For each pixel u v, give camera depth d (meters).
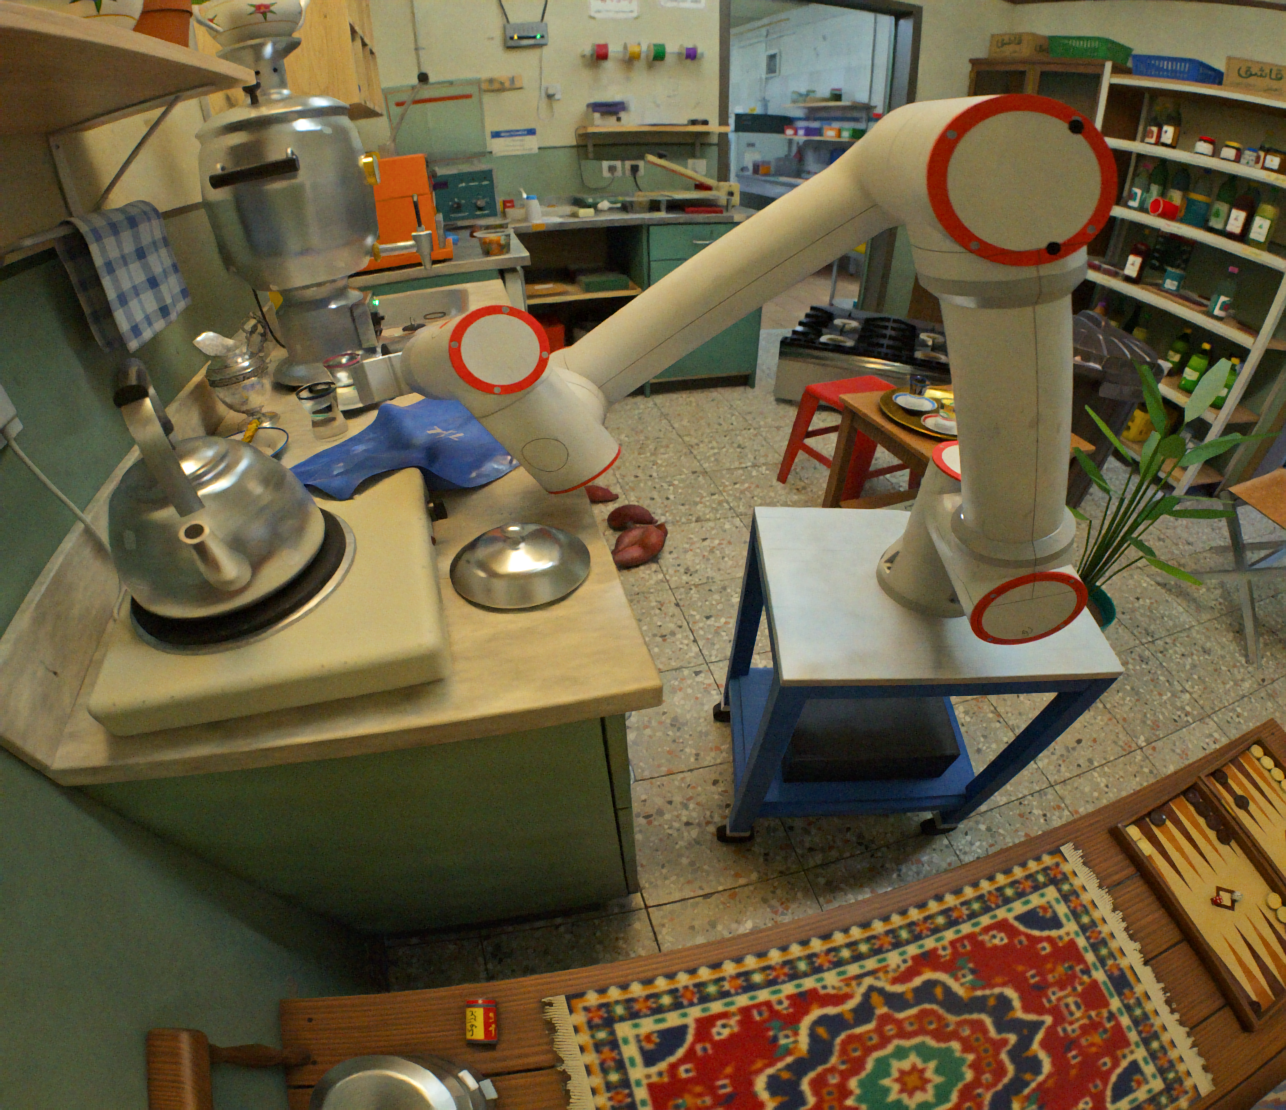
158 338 0.670
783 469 2.065
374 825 0.544
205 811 0.468
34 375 0.427
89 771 0.377
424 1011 0.567
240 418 0.832
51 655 0.401
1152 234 1.911
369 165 0.699
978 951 0.590
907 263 3.003
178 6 0.316
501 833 0.615
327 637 0.398
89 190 0.477
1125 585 1.657
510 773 0.510
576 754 0.507
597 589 0.516
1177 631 1.494
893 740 0.955
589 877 0.815
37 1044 0.234
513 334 0.441
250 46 0.500
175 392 0.716
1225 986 0.473
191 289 0.765
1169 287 1.796
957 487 0.611
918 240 0.334
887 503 1.713
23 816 0.333
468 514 0.605
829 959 0.605
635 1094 0.491
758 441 2.334
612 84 2.060
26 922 0.290
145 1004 0.364
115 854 0.422
